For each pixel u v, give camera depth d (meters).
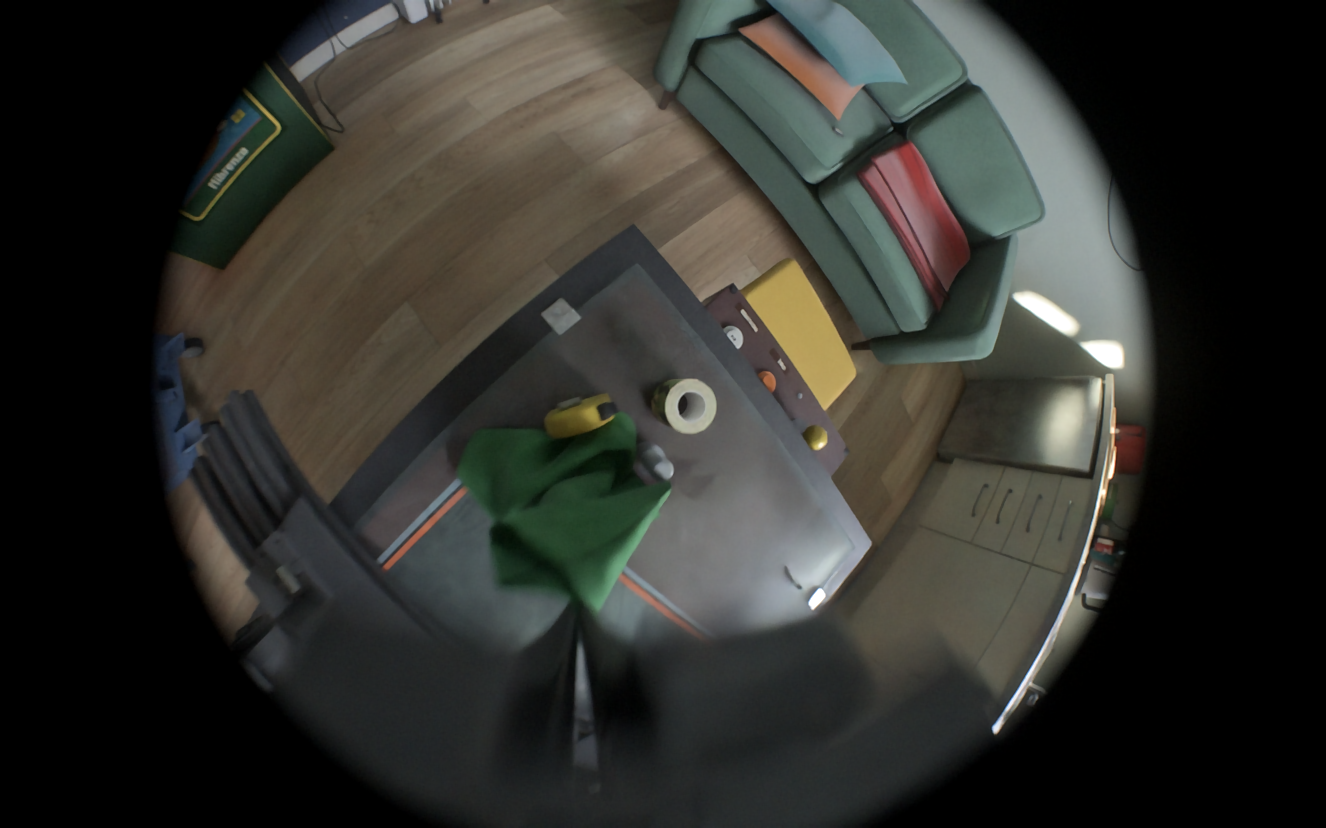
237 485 0.185
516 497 0.262
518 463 0.271
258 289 0.652
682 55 0.719
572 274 0.334
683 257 1.046
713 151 1.086
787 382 0.463
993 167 0.616
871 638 0.919
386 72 0.744
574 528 0.145
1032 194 0.566
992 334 0.651
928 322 0.817
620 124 0.995
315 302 0.732
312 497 0.236
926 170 0.729
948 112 0.617
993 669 0.477
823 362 0.641
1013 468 0.935
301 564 0.195
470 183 0.869
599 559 0.131
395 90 0.765
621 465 0.316
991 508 0.916
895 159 0.740
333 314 0.754
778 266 0.625
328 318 0.748
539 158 0.925
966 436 1.241
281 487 0.206
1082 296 0.671
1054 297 0.803
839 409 1.208
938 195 0.768
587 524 0.152
